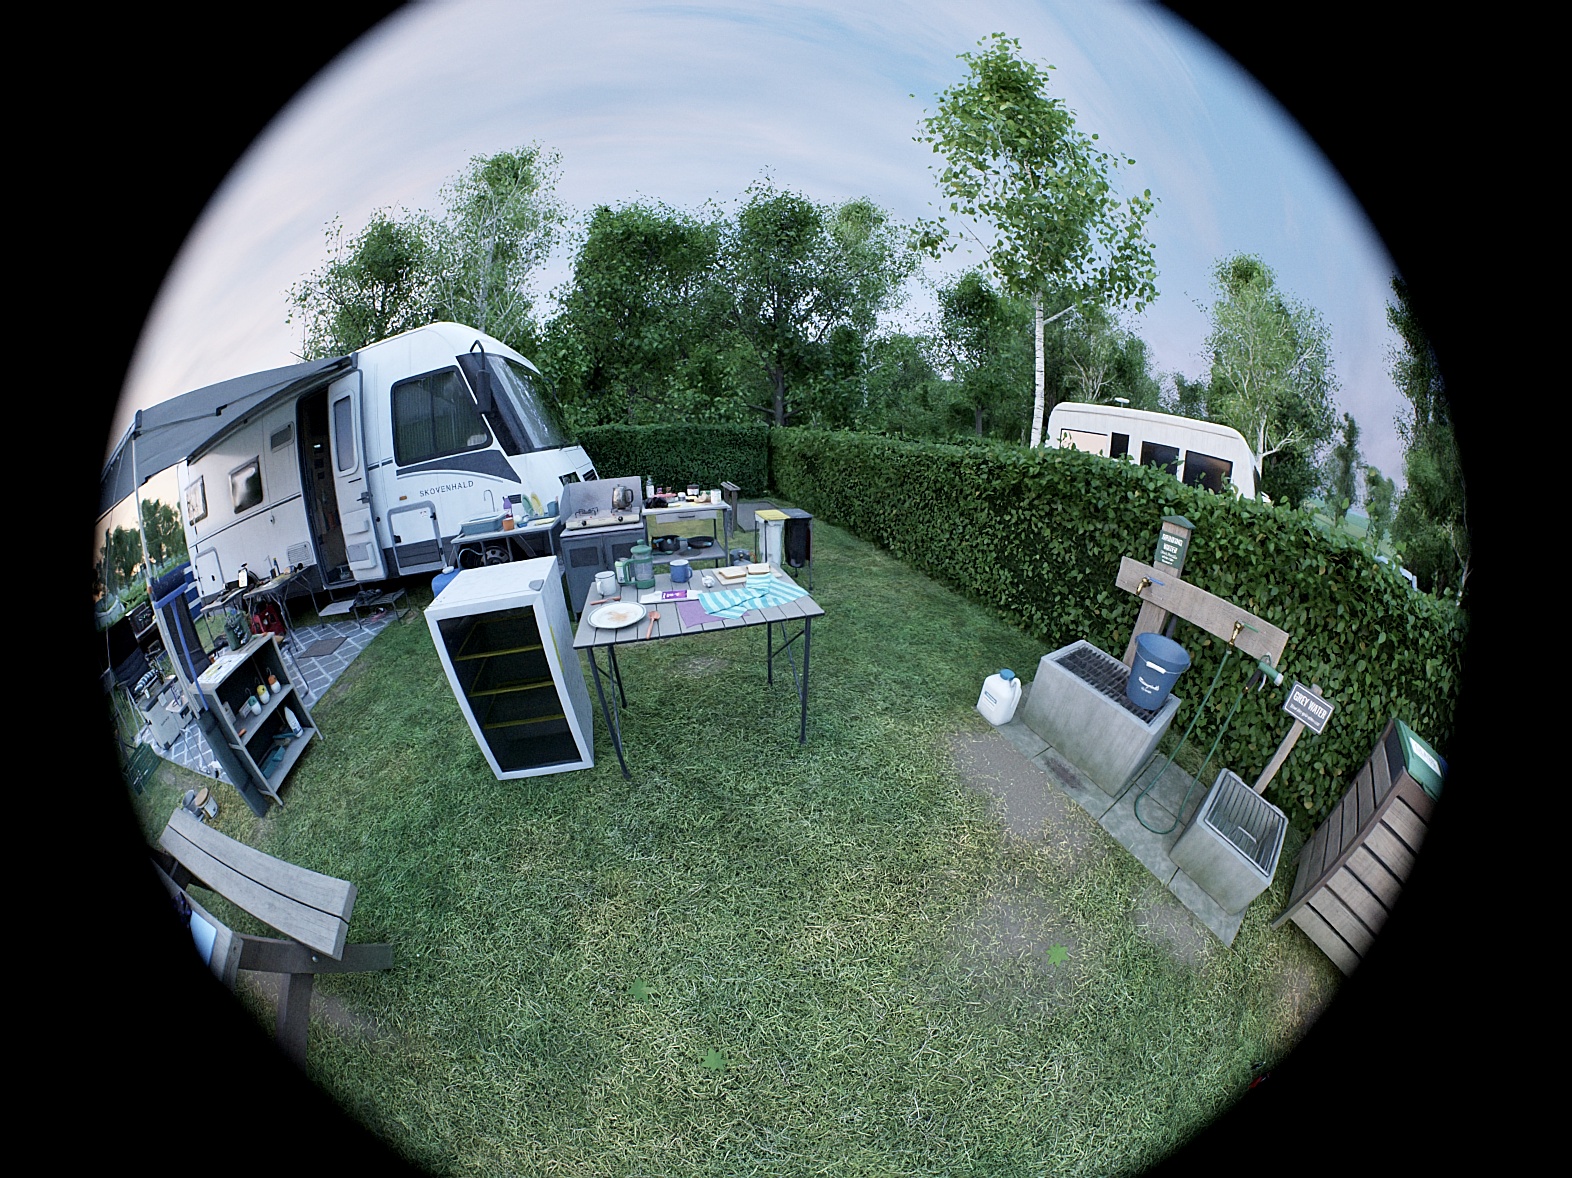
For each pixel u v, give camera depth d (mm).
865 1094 384
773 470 7465
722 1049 526
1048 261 1772
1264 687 864
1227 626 956
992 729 1747
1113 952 573
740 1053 518
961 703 1963
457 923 668
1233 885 462
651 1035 536
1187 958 389
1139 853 888
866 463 4235
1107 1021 360
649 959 771
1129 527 1677
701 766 1579
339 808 820
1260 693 863
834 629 2756
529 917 801
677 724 1826
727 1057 503
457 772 1297
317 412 1680
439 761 1311
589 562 2639
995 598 2840
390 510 2367
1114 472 1685
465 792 1210
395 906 598
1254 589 935
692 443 6760
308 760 930
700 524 5722
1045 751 1544
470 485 2647
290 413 1457
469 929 665
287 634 1942
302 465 1737
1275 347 2849
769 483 8021
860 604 3150
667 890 1016
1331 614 501
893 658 2414
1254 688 916
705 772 1536
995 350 12169
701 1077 434
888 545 4182
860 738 1757
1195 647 1262
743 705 1974
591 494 2937
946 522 3303
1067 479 1966
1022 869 1008
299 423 1576
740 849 1200
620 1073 398
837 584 3570
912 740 1714
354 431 1862
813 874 1106
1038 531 2345
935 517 3384
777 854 1174
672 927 889
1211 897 536
